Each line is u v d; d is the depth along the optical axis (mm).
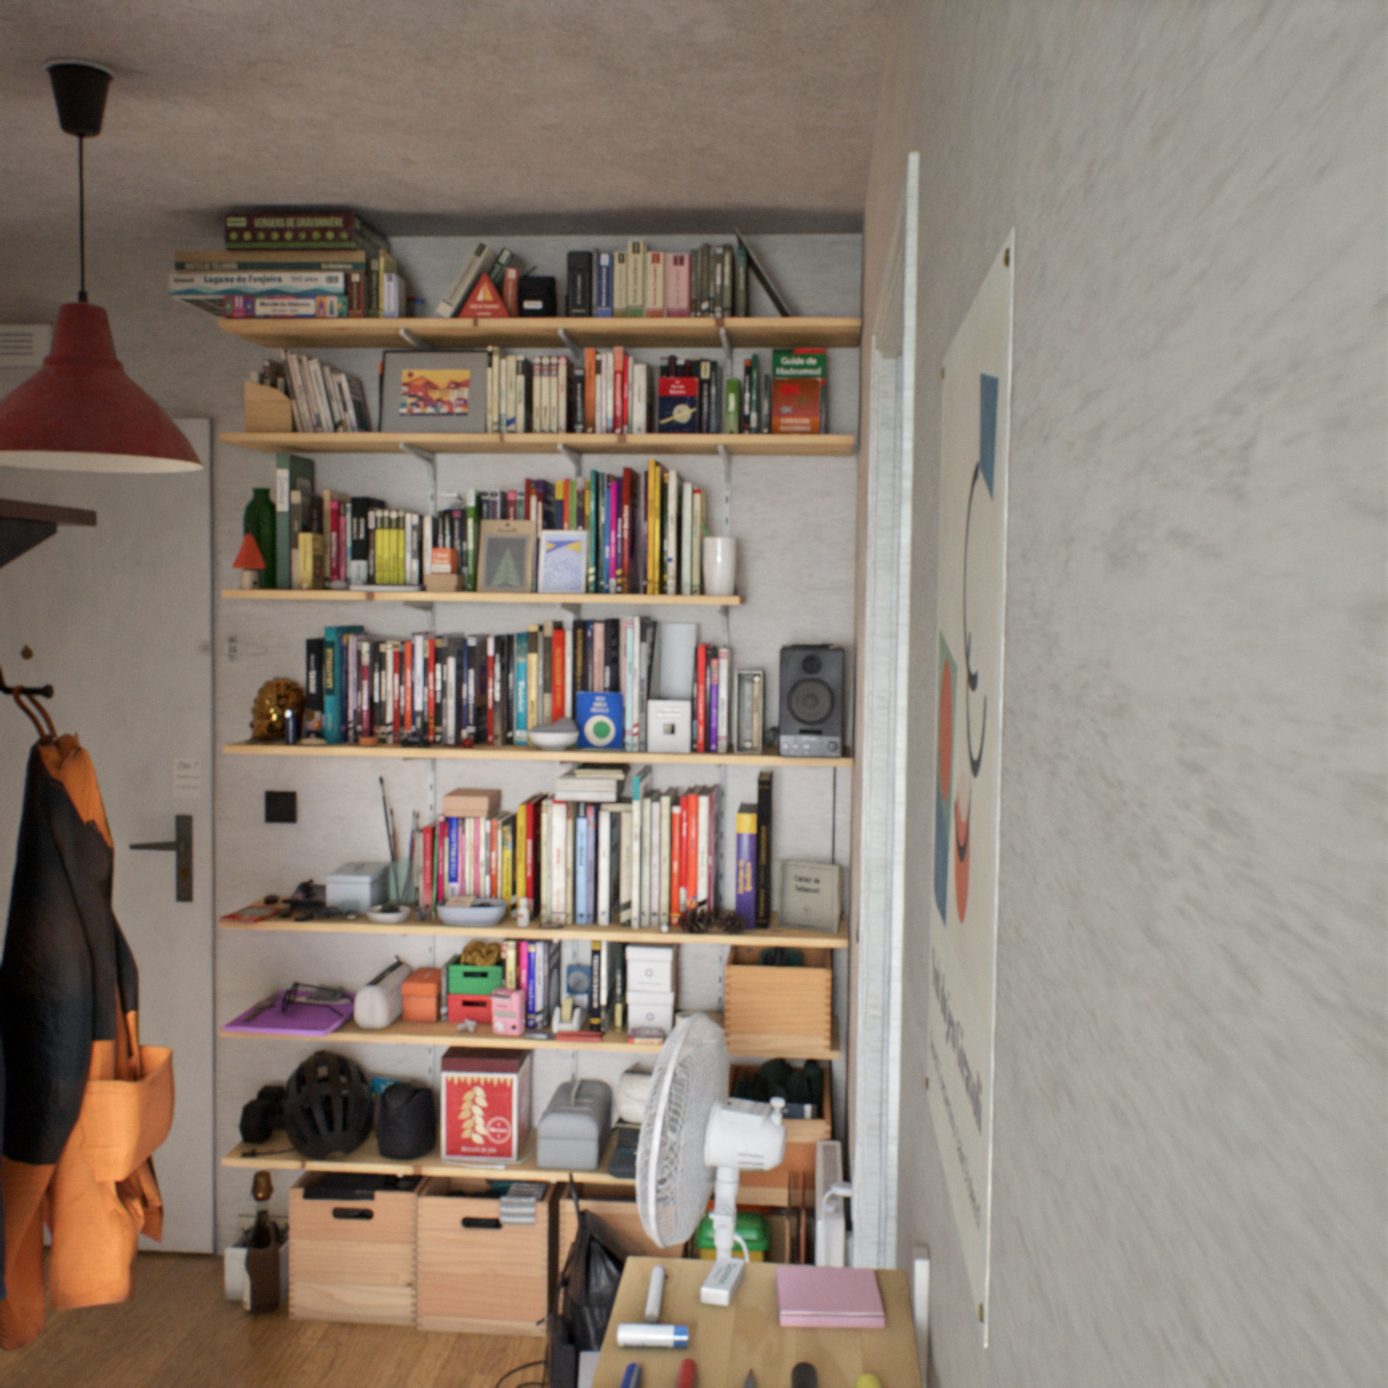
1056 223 612
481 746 3464
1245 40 343
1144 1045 426
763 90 2558
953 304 1076
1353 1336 262
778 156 2932
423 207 3348
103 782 3742
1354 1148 262
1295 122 305
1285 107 312
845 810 3614
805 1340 1085
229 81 2552
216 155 2979
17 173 3129
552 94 2592
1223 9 362
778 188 3157
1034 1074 630
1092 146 534
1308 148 297
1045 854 610
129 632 3715
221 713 3727
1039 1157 613
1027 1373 636
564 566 3417
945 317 1143
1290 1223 296
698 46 2361
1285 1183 299
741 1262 1184
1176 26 410
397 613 3677
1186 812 383
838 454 3521
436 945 3715
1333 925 274
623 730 3473
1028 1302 636
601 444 3357
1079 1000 529
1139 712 440
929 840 1205
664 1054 2695
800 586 3592
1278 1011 306
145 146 2927
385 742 3502
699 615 3616
